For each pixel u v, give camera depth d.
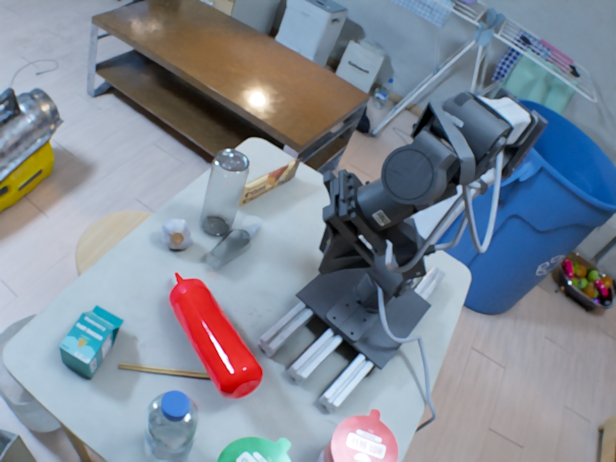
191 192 0.948
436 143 0.434
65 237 1.593
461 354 1.815
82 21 2.619
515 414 1.687
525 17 2.324
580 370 1.958
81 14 2.677
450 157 0.440
